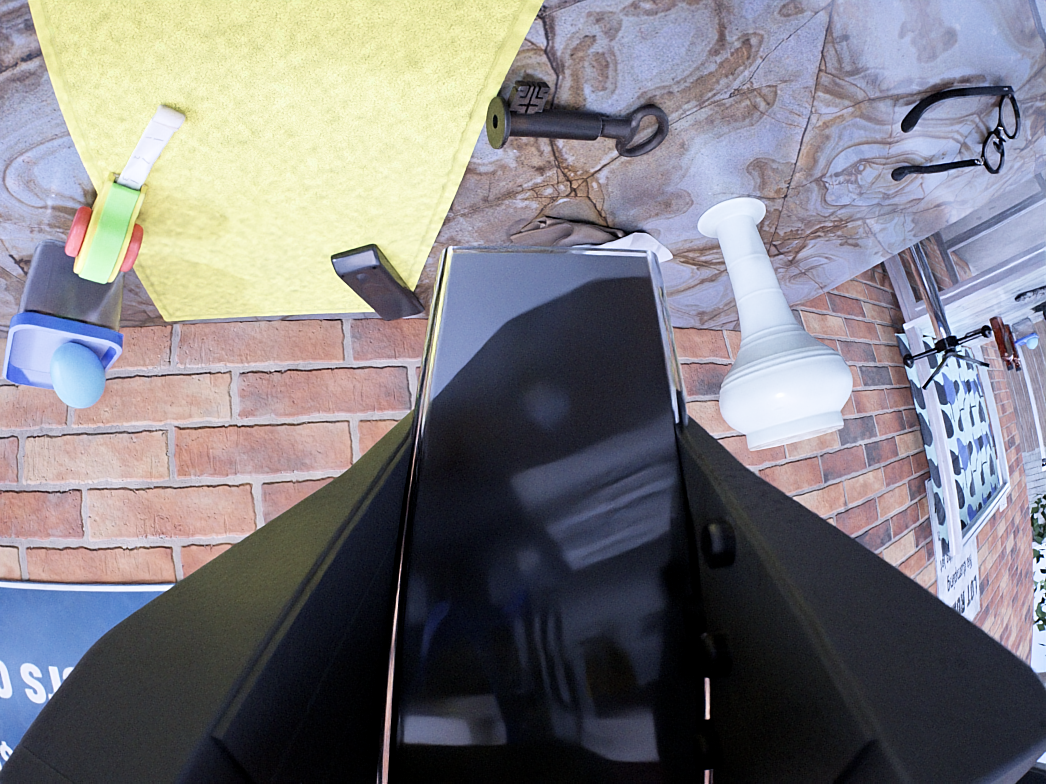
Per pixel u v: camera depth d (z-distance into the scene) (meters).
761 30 0.248
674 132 0.359
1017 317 1.345
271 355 0.641
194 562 0.529
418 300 0.586
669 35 0.259
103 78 0.186
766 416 0.414
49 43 0.139
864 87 0.290
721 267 0.626
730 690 0.050
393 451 0.072
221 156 0.294
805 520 0.050
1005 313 1.259
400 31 0.233
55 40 0.140
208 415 0.585
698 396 0.932
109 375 0.535
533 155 0.375
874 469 1.162
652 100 0.322
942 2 0.180
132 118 0.227
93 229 0.261
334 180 0.355
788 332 0.426
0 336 0.404
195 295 0.468
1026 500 2.145
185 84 0.221
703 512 0.064
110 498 0.499
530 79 0.293
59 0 0.118
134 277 0.406
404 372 0.714
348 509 0.057
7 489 0.426
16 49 0.128
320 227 0.412
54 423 0.483
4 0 0.092
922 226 0.526
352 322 0.702
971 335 0.794
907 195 0.451
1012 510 1.888
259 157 0.307
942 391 1.401
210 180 0.313
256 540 0.050
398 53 0.250
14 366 0.353
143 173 0.272
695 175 0.421
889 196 0.456
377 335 0.712
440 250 0.500
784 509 0.053
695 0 0.228
